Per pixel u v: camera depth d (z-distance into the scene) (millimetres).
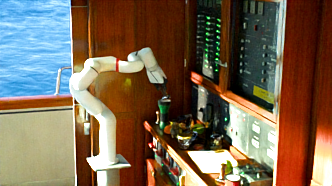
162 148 3196
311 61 2221
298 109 2254
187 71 3384
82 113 3397
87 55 3324
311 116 2286
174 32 3400
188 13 3306
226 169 2479
